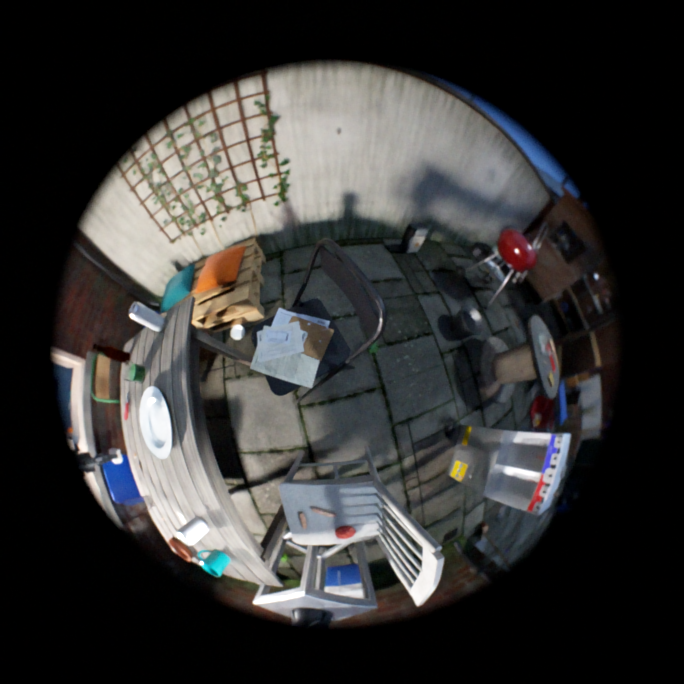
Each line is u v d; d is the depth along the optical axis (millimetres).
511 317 1299
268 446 881
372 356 1107
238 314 1037
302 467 844
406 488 783
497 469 450
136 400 275
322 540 347
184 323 386
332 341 654
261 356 624
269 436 906
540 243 800
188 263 1059
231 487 729
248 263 1026
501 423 895
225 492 298
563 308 1154
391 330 1171
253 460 835
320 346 639
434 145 431
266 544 250
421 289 1317
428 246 1571
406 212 1202
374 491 452
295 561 462
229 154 370
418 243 1365
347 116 291
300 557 494
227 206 751
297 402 974
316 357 626
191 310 411
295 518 393
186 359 351
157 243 643
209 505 202
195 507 185
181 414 292
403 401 1003
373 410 985
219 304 903
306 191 885
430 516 653
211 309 891
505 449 492
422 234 1237
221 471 769
